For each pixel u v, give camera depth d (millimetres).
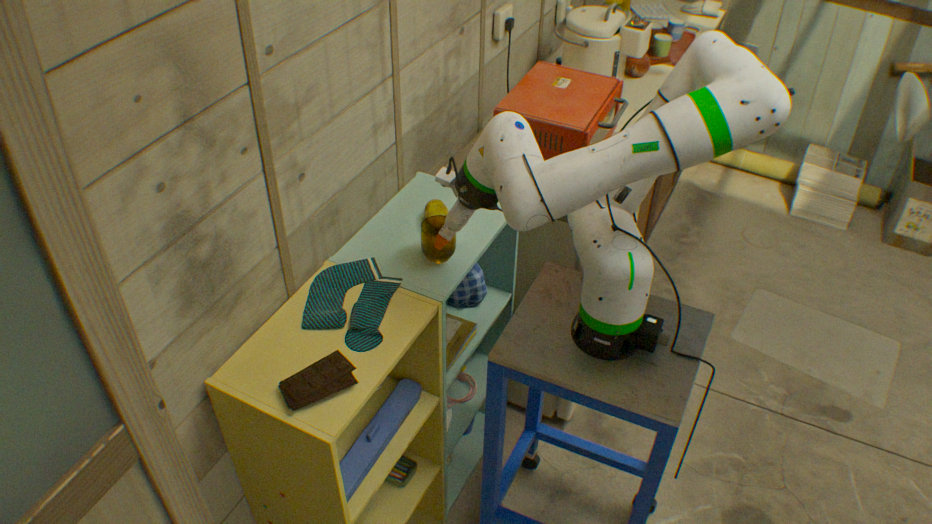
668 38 2682
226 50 1160
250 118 1269
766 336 2714
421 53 1761
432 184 1881
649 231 2988
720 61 1277
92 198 1005
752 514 2133
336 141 1543
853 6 2982
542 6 2378
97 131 977
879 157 3309
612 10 2290
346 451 1602
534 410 2064
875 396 2486
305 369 1361
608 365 1514
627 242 1422
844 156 3205
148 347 1205
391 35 1600
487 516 1926
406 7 1624
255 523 1697
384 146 1736
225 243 1306
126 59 982
